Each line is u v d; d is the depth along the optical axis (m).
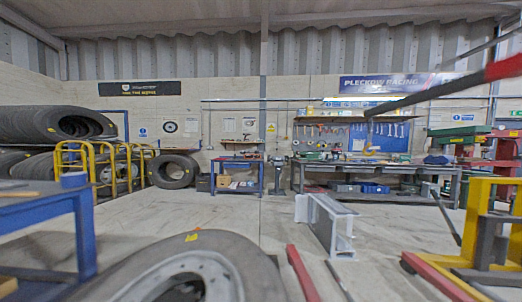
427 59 2.311
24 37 2.349
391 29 2.385
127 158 2.175
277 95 2.482
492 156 2.344
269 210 1.687
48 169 1.780
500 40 1.891
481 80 0.350
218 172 2.658
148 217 1.484
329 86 2.407
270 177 2.590
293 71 2.549
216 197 2.101
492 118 2.225
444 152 2.079
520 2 1.972
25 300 0.587
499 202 2.045
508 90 2.212
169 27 2.366
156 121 2.681
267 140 2.547
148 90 2.638
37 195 0.515
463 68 2.344
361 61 2.428
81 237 0.649
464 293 0.623
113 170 1.955
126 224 1.346
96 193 1.757
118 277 0.590
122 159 2.206
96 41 2.791
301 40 2.486
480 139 1.747
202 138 2.635
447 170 1.738
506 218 0.754
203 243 0.809
